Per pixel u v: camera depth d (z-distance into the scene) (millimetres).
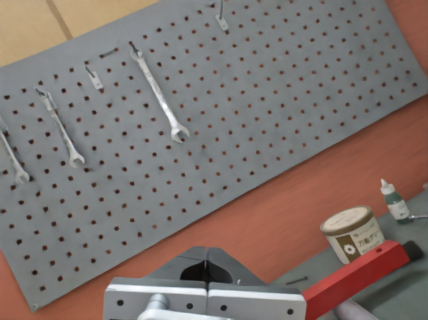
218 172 756
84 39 735
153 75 744
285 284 695
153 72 745
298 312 133
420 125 822
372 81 801
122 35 745
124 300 128
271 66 777
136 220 710
